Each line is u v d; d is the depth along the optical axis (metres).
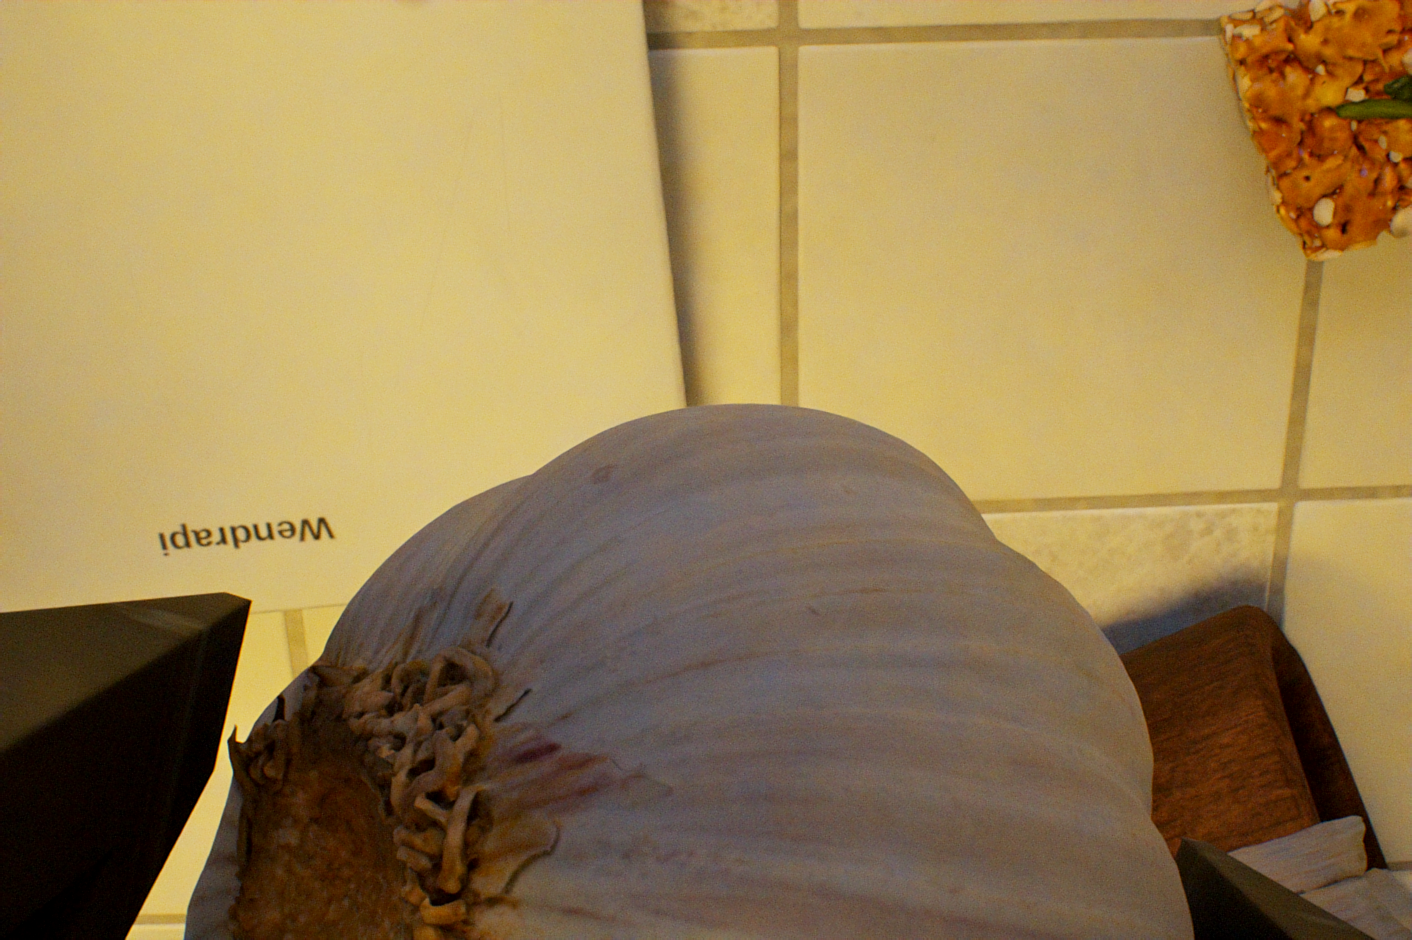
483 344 0.440
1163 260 0.458
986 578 0.116
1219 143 0.446
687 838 0.102
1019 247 0.455
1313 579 0.498
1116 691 0.118
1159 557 0.493
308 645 0.496
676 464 0.119
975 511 0.129
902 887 0.100
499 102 0.416
